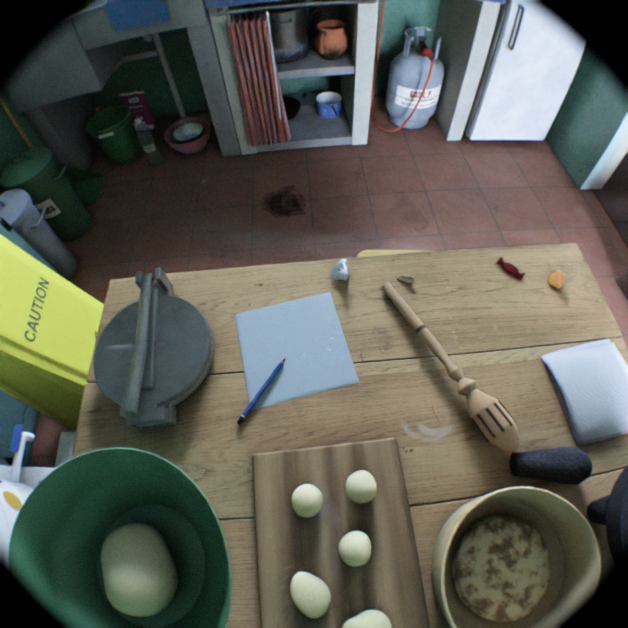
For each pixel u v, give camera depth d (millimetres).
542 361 514
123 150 1885
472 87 1640
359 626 342
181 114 2138
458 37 1567
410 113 1881
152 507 440
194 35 1357
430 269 606
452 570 385
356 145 1932
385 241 1586
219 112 1699
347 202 1716
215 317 580
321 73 1580
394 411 492
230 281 614
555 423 469
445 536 368
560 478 404
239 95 1630
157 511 437
